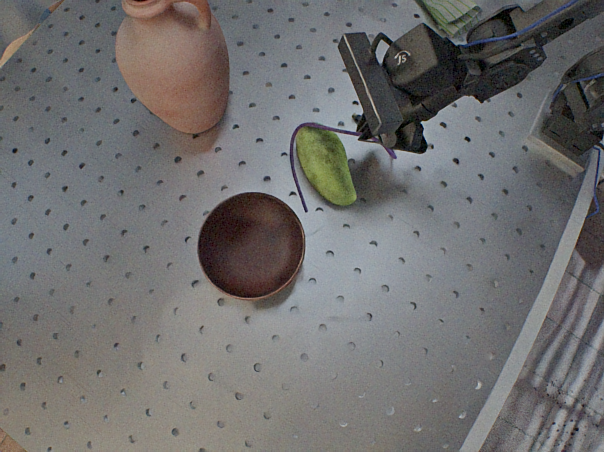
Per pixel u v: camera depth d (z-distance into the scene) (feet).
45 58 2.450
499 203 2.172
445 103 1.626
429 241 2.122
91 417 1.908
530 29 1.302
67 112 2.340
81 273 2.092
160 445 1.878
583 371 4.759
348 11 2.500
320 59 2.437
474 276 2.074
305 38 2.444
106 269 2.097
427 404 1.921
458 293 2.054
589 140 2.030
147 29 1.566
